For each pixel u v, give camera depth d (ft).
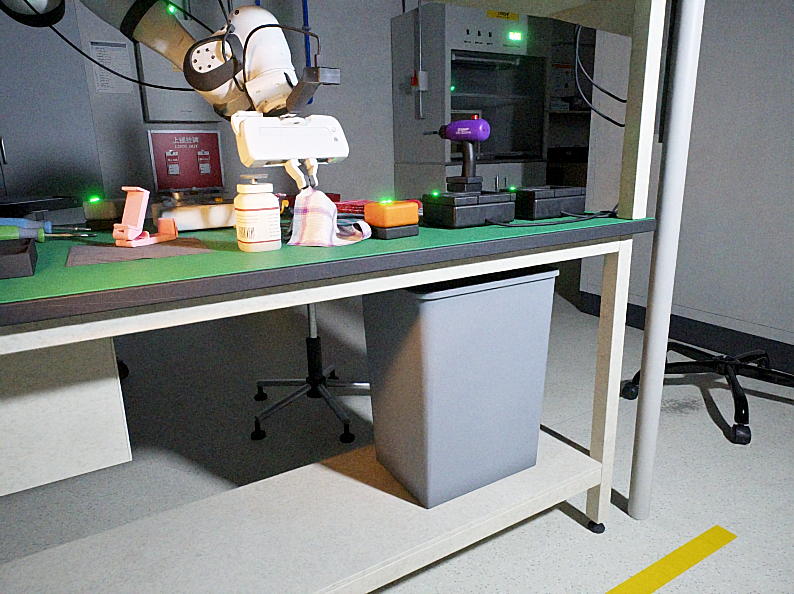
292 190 13.579
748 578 3.843
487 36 12.731
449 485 3.675
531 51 13.474
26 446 2.666
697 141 7.747
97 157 9.981
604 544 4.191
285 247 2.872
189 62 2.985
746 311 7.517
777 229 7.040
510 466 3.955
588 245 3.543
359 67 13.818
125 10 3.116
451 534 3.440
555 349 8.210
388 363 3.704
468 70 14.950
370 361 3.950
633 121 3.487
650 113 3.463
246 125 2.851
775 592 3.721
